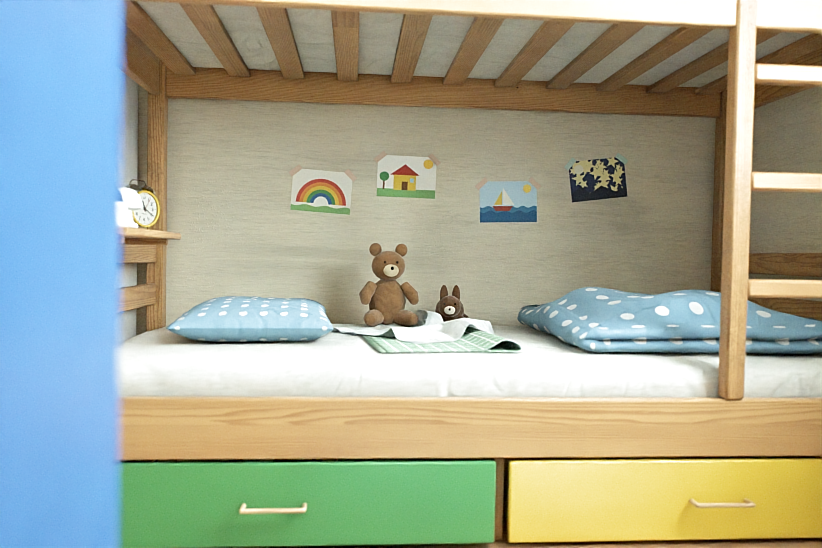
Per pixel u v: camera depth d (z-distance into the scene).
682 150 2.551
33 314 0.439
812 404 1.569
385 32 1.907
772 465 1.565
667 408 1.541
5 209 0.402
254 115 2.419
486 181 2.492
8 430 0.410
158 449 1.451
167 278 2.411
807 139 2.134
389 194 2.465
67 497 0.497
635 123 2.533
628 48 2.011
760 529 1.567
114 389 0.592
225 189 2.418
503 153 2.496
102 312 0.560
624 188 2.535
